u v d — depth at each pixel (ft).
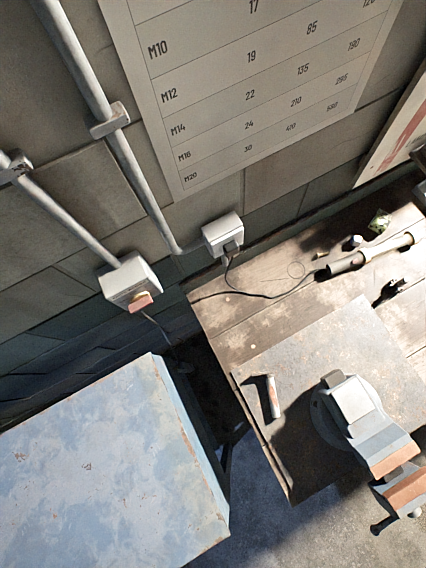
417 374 2.998
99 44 0.952
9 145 1.080
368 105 2.023
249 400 3.013
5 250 1.490
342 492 5.252
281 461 2.841
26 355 2.775
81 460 2.848
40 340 2.645
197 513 2.675
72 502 2.752
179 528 2.650
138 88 1.111
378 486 2.505
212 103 1.341
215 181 1.870
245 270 3.427
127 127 1.256
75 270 1.981
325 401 2.774
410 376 2.996
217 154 1.658
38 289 1.945
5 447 2.917
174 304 3.724
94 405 2.986
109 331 3.341
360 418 2.546
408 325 3.156
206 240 2.308
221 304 3.329
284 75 1.409
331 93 1.693
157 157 1.455
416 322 3.161
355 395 2.570
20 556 2.657
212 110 1.375
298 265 3.411
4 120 1.003
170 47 1.043
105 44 0.961
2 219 1.322
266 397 3.013
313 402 2.905
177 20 0.982
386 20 1.437
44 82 0.966
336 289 3.307
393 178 3.566
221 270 3.310
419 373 3.014
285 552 5.050
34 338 2.550
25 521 2.730
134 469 2.802
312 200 3.020
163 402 2.961
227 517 2.851
